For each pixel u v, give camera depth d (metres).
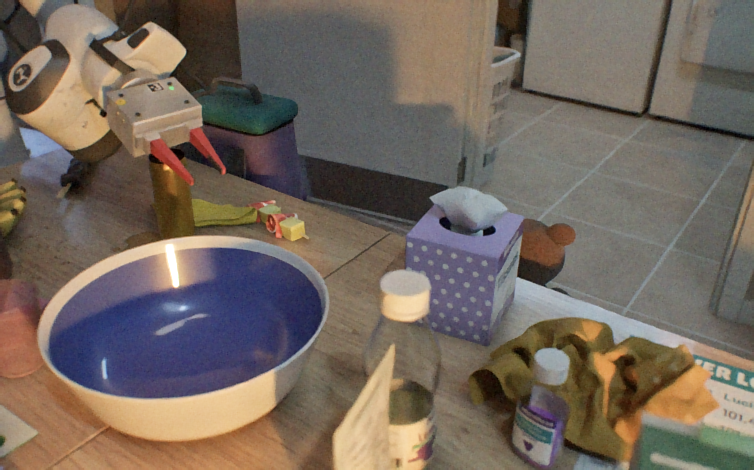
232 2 2.807
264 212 1.107
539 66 3.953
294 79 2.607
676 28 3.481
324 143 2.678
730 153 3.357
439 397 0.781
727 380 0.813
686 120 3.628
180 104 0.883
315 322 0.764
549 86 3.966
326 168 2.722
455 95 2.358
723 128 3.540
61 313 0.743
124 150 1.362
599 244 2.585
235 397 0.637
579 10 3.701
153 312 0.846
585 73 3.817
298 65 2.573
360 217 2.734
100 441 0.716
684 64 3.526
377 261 1.026
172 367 0.804
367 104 2.522
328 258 1.031
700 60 3.449
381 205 2.688
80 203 1.167
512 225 0.864
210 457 0.700
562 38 3.813
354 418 0.531
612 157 3.290
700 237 2.644
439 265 0.836
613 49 3.679
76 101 0.948
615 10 3.595
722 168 3.202
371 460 0.558
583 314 0.921
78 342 0.756
